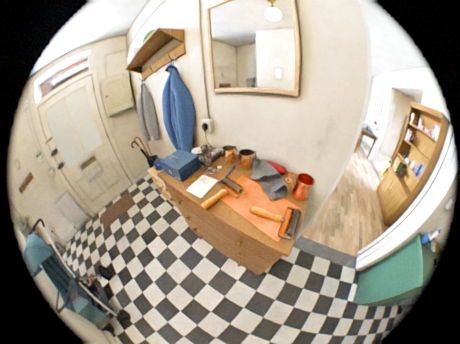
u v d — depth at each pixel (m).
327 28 0.168
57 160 0.612
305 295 0.673
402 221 0.335
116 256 0.930
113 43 0.609
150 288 0.748
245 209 0.520
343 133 0.410
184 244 1.195
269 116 0.598
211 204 0.527
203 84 0.679
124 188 1.856
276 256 0.434
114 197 1.698
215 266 1.014
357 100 0.291
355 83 0.257
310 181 0.511
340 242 1.001
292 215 0.440
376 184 1.575
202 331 0.475
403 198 0.609
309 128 0.507
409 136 0.533
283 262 0.990
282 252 0.364
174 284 0.834
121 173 1.741
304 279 0.805
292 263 0.965
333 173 0.535
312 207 0.728
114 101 1.122
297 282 0.799
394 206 0.779
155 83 0.961
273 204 0.530
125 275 0.780
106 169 1.471
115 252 0.968
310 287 0.723
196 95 0.784
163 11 0.347
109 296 0.487
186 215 0.930
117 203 1.613
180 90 0.748
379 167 2.012
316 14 0.140
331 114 0.405
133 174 1.961
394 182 0.895
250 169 0.737
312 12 0.141
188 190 0.617
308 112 0.468
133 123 1.653
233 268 0.995
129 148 1.750
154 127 1.322
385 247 0.422
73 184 0.939
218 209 0.529
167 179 0.702
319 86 0.370
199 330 0.481
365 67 0.181
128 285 0.698
